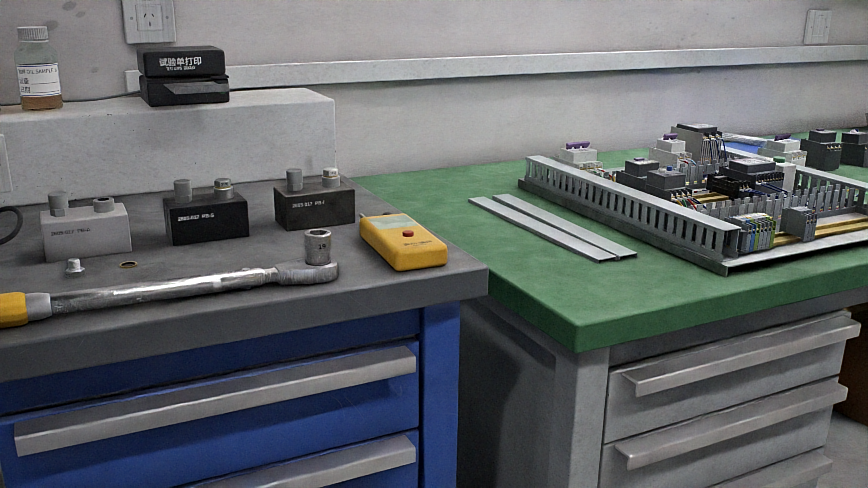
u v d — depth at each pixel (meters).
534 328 1.110
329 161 1.393
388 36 1.604
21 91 1.210
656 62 1.898
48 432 0.788
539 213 1.376
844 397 1.244
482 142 1.773
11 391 0.798
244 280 0.873
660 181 1.274
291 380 0.895
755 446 1.231
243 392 0.870
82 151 1.211
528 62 1.744
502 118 1.777
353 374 0.925
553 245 1.234
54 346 0.770
